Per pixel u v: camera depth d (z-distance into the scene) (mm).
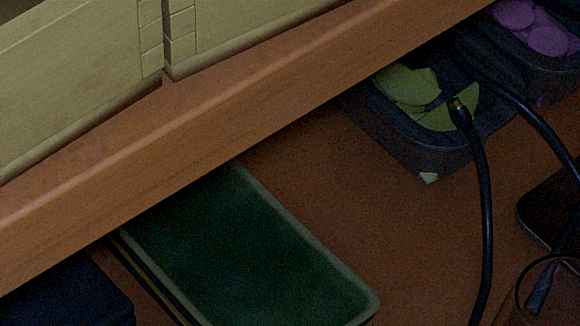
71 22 365
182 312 824
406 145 924
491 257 893
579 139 976
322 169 950
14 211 384
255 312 825
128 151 401
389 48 465
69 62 375
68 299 801
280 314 825
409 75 946
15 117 372
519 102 900
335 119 980
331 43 437
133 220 867
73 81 382
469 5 484
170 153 415
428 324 868
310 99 451
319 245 850
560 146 902
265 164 951
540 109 994
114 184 406
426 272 895
